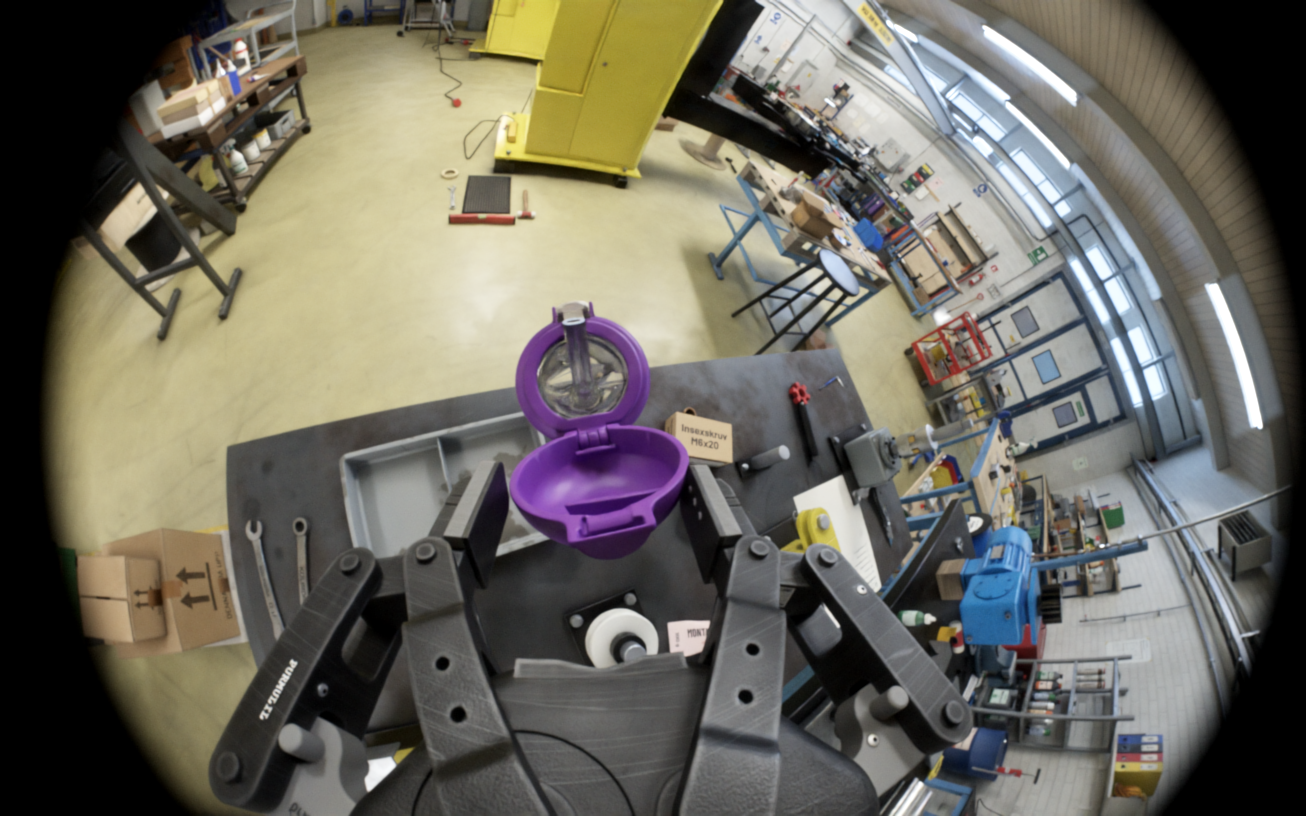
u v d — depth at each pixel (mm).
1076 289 2919
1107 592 1365
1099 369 2825
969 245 4467
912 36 2751
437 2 1917
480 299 1361
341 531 260
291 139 900
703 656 64
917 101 4052
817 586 69
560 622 345
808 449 633
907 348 3376
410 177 1379
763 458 527
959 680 654
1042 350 3740
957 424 490
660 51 1234
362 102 1350
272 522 212
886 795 396
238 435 639
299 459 255
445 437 347
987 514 1092
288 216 923
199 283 571
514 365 1336
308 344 899
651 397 522
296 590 204
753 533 88
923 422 3036
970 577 638
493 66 2287
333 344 962
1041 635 1466
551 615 344
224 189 581
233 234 706
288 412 792
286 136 841
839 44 4441
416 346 1152
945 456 2402
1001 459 1657
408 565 53
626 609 357
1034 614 374
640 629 330
